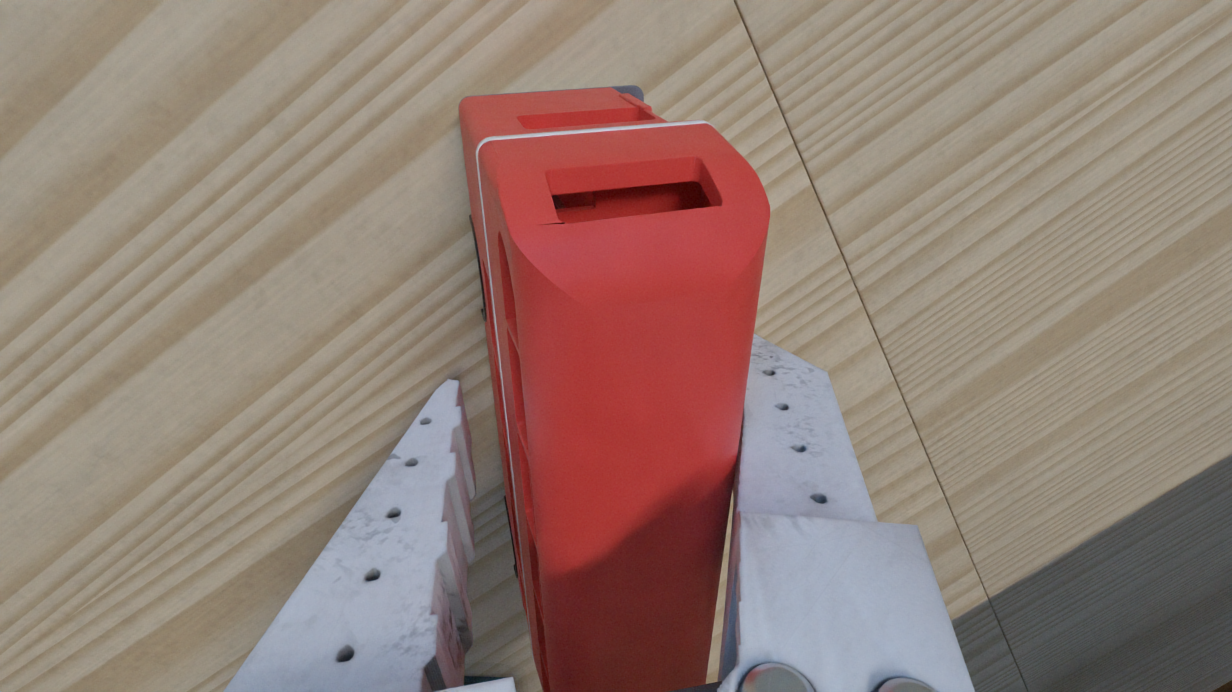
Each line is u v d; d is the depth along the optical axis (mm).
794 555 60
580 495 80
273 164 105
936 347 166
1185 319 185
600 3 104
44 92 92
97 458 124
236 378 122
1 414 115
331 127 104
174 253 108
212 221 107
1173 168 154
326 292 118
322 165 107
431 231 117
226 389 123
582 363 69
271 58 97
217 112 99
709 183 72
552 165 71
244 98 99
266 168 105
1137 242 164
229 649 159
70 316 109
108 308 110
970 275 155
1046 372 182
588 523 82
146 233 105
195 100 97
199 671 160
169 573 142
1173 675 339
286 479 137
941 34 122
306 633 68
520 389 85
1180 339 189
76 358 113
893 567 59
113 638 148
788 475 83
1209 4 133
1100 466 215
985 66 127
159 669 156
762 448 88
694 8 108
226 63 96
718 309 70
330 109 103
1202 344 193
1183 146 151
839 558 60
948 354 168
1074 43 130
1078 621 275
